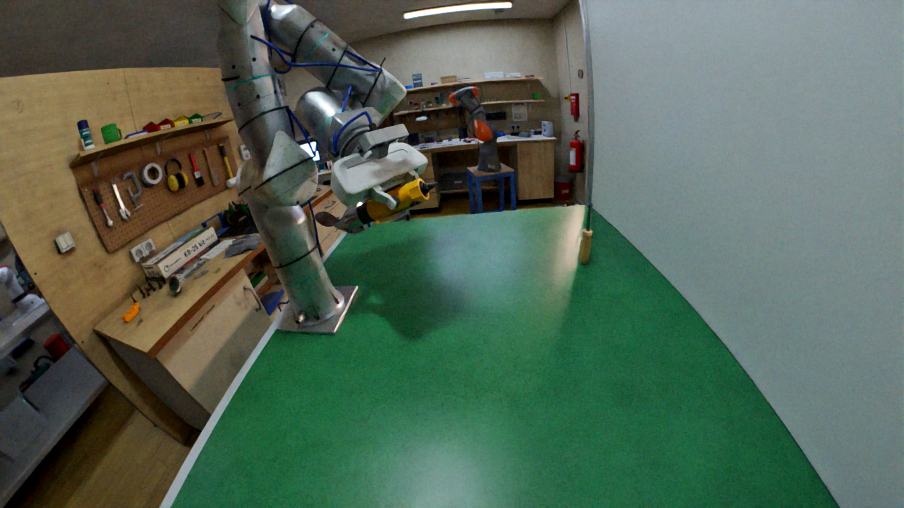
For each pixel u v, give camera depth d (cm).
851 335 10.8
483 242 92.8
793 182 21.1
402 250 94.8
